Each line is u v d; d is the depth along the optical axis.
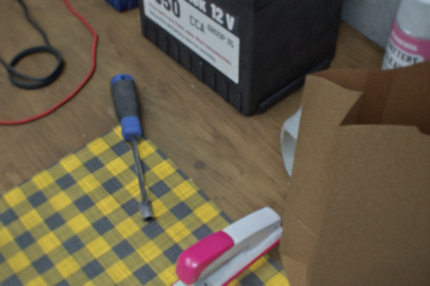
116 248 0.740
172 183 0.799
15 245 0.743
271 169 0.814
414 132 0.483
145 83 0.914
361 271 0.618
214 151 0.833
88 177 0.806
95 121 0.869
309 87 0.523
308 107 0.541
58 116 0.876
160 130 0.857
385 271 0.626
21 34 0.988
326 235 0.569
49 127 0.863
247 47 0.777
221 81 0.866
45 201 0.783
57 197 0.787
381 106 0.559
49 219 0.766
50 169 0.814
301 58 0.870
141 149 0.834
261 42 0.781
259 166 0.817
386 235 0.579
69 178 0.805
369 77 0.525
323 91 0.521
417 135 0.486
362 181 0.523
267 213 0.720
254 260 0.720
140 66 0.936
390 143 0.493
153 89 0.906
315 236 0.644
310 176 0.600
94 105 0.888
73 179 0.804
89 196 0.787
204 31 0.832
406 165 0.511
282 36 0.805
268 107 0.873
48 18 1.011
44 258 0.732
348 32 0.980
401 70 0.526
